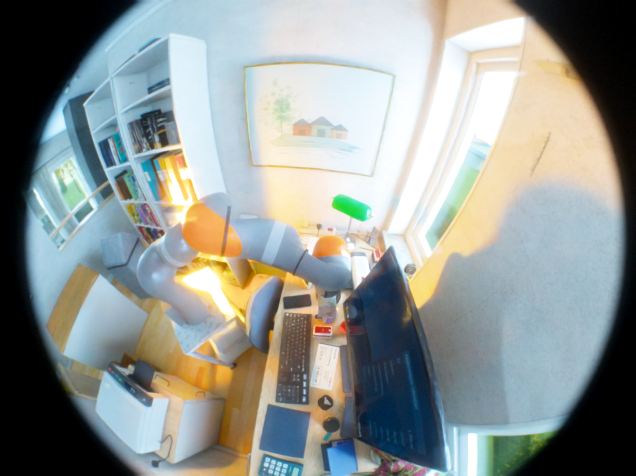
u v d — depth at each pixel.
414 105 0.680
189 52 0.374
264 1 0.309
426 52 0.461
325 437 0.405
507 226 0.297
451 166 0.743
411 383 0.269
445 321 0.493
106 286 0.688
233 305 1.276
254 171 1.029
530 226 0.224
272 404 0.493
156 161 0.673
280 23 0.418
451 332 0.446
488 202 0.367
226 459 0.428
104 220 1.119
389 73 0.566
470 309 0.391
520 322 0.211
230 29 0.401
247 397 0.918
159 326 1.123
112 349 0.585
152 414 0.283
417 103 0.668
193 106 0.586
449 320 0.473
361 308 0.579
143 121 0.506
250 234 0.403
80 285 0.471
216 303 0.787
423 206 0.999
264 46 0.505
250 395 0.936
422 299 0.675
